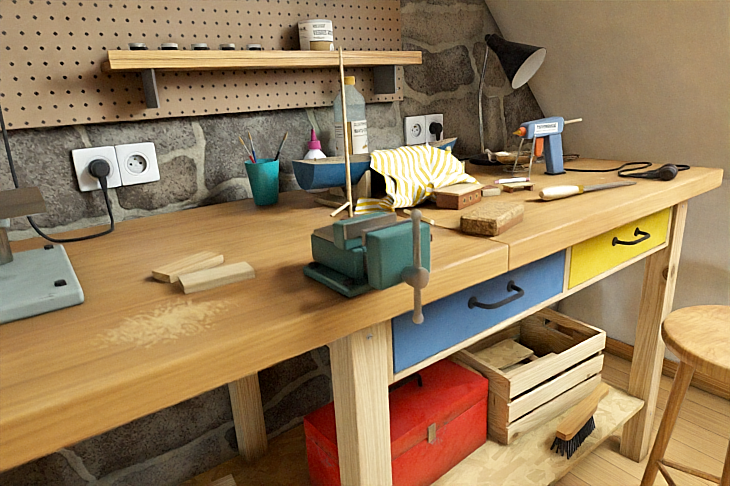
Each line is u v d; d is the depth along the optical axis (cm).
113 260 73.0
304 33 105.2
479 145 161.6
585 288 203.4
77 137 92.2
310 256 69.9
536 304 89.7
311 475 112.0
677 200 104.0
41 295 54.9
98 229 92.1
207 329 49.3
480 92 144.0
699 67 125.7
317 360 139.6
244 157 113.2
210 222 92.7
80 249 79.7
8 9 79.3
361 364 64.5
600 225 85.7
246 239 80.1
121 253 76.3
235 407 117.5
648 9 120.3
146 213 102.8
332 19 115.1
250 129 112.6
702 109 136.4
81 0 85.0
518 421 122.0
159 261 71.4
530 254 74.2
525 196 99.6
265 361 49.4
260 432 120.4
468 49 149.1
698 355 85.8
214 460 126.0
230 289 59.4
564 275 93.7
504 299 77.2
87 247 80.6
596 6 128.0
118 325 51.3
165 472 118.3
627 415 130.3
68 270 62.9
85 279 65.6
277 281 61.1
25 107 83.5
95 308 55.9
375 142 135.3
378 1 121.7
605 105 157.0
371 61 112.4
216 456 126.1
